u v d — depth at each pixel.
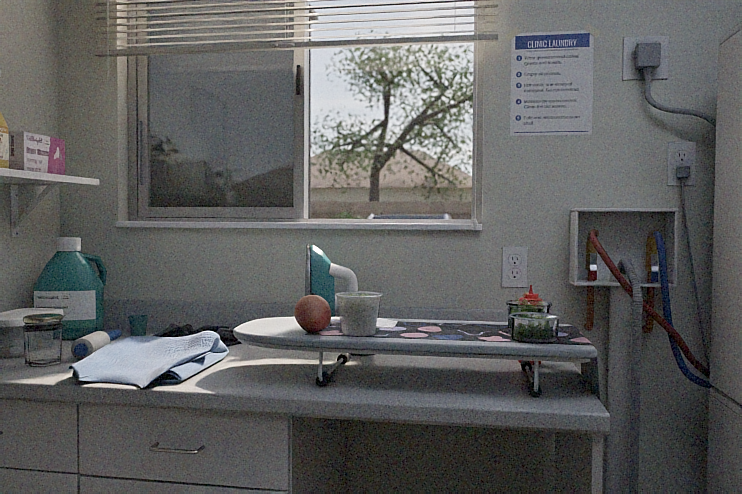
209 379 1.359
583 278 1.716
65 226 1.973
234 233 1.882
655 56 1.636
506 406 1.169
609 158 1.700
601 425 1.127
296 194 1.907
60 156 1.788
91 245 1.960
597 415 1.129
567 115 1.713
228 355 1.604
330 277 1.710
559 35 1.709
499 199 1.751
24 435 1.348
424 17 1.712
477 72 1.803
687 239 1.645
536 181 1.733
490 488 1.783
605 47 1.692
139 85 1.979
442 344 1.229
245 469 1.268
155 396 1.268
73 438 1.329
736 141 1.406
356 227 1.800
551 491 1.755
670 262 1.625
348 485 1.851
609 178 1.702
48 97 1.917
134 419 1.304
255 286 1.877
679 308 1.684
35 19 1.856
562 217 1.725
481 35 1.682
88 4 1.934
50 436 1.338
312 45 1.758
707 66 1.652
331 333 1.330
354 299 1.337
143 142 1.983
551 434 1.750
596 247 1.584
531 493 1.765
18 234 1.791
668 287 1.561
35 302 1.780
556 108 1.717
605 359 1.719
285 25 1.768
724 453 1.451
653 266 1.622
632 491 1.570
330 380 1.358
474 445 1.786
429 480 1.811
